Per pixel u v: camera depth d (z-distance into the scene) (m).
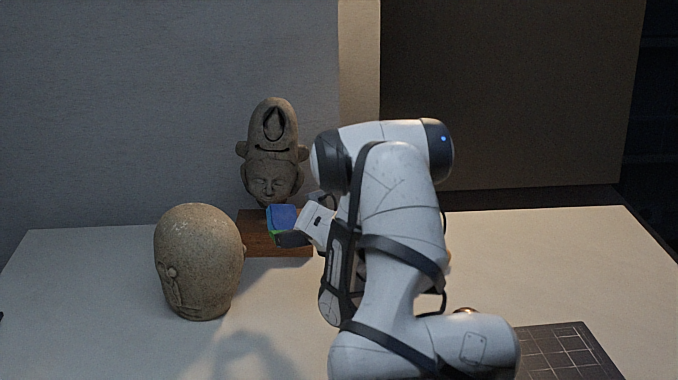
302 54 2.069
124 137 2.124
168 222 1.660
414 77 3.749
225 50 2.048
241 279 1.887
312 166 1.175
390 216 1.031
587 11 3.683
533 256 1.971
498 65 3.758
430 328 0.996
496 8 3.642
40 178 2.154
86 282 1.883
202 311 1.698
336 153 1.137
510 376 1.003
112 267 1.947
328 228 1.514
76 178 2.162
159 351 1.629
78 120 2.094
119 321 1.731
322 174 1.152
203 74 2.070
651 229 3.612
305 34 2.047
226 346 1.642
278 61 2.071
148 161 2.159
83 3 1.969
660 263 1.932
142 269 1.936
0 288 1.864
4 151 2.113
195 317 1.718
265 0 2.002
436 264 1.018
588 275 1.884
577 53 3.766
